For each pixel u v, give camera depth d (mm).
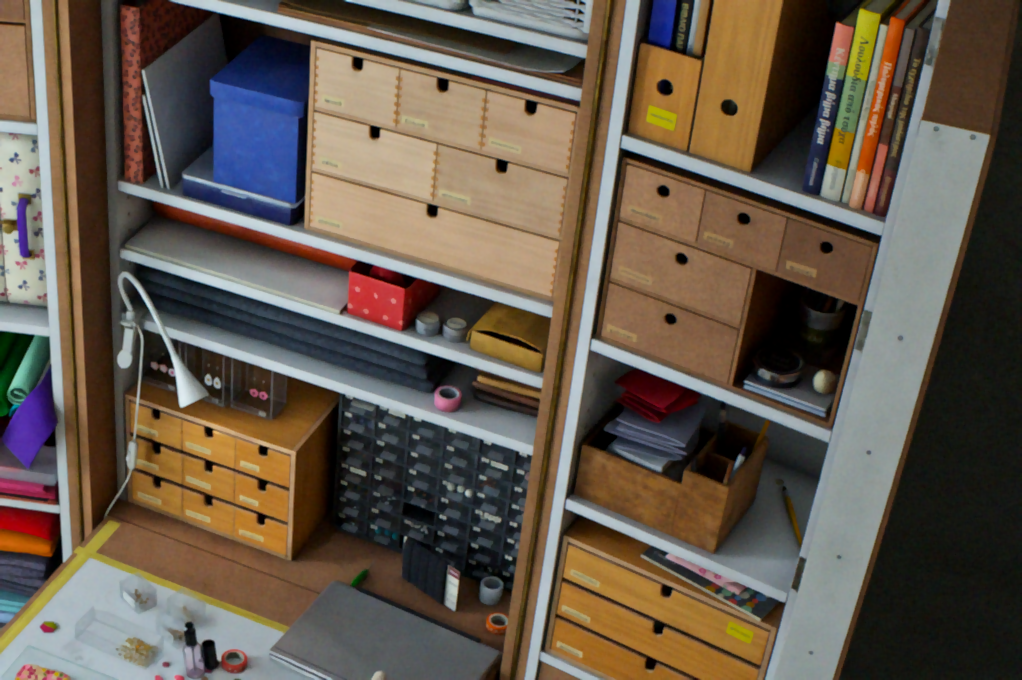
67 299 3160
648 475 2726
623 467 2748
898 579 3153
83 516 3465
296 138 2846
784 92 2339
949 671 3201
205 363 3411
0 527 3550
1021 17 2503
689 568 2806
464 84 2637
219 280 3080
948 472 2982
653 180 2444
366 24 2665
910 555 3112
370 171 2810
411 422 3192
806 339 2552
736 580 2705
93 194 3060
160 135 2994
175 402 3326
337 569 3350
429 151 2733
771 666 2746
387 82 2702
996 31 1908
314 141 2833
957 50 1875
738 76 2286
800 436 2829
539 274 2753
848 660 3308
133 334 3226
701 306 2502
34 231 3132
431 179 2759
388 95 2714
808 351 2560
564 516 2864
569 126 2584
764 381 2515
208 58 3074
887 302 1899
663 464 2724
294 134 2844
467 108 2656
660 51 2337
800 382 2521
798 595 2173
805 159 2373
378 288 2924
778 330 2632
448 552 3358
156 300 3230
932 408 2933
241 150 2914
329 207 2890
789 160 2372
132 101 2967
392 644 3168
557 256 2719
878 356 1941
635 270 2539
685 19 2308
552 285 2752
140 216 3188
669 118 2381
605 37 2359
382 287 2919
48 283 3148
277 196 2930
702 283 2481
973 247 2740
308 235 2928
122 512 3488
